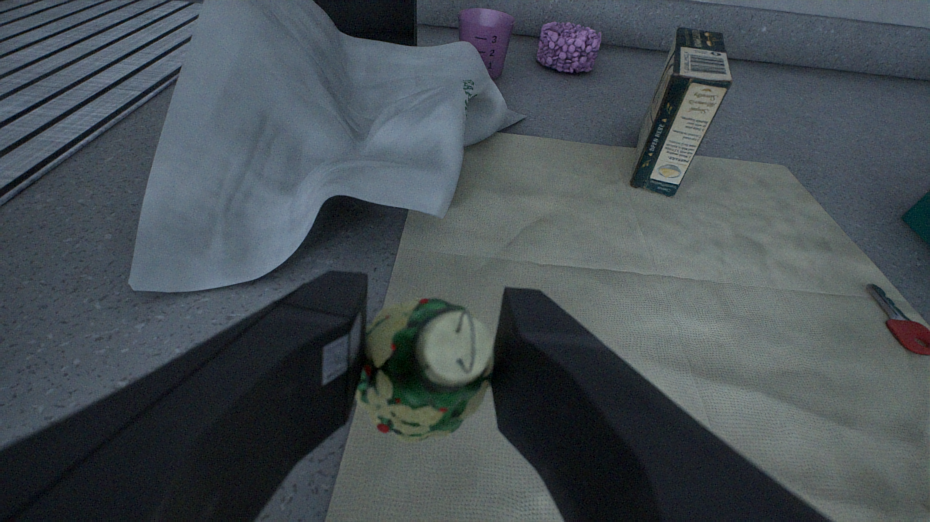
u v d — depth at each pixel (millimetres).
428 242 253
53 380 173
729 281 254
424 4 542
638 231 280
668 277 250
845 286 260
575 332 82
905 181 369
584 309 227
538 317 86
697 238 281
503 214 279
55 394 169
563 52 459
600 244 266
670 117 274
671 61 278
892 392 207
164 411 51
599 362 74
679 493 50
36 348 183
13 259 216
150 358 184
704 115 266
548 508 155
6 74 351
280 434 67
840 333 232
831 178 361
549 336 80
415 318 81
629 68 513
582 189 309
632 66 520
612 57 537
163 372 57
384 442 167
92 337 189
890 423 195
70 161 279
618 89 461
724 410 191
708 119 267
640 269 253
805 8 549
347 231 255
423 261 241
